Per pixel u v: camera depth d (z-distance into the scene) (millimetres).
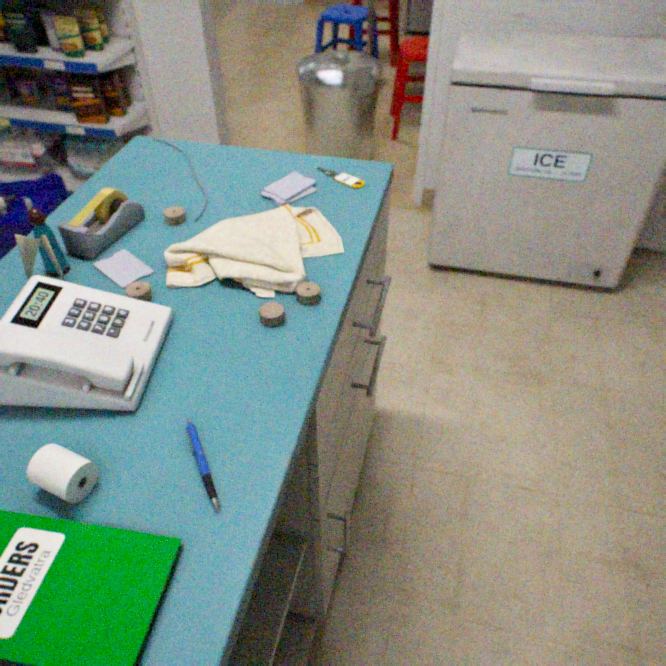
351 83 2689
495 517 1634
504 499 1674
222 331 876
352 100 2756
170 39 2563
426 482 1716
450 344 2129
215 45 2634
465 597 1477
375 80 2732
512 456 1778
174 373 815
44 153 2716
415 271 2445
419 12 4494
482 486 1705
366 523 1624
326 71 2716
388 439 1828
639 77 1783
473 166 2088
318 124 2862
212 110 2733
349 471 1367
